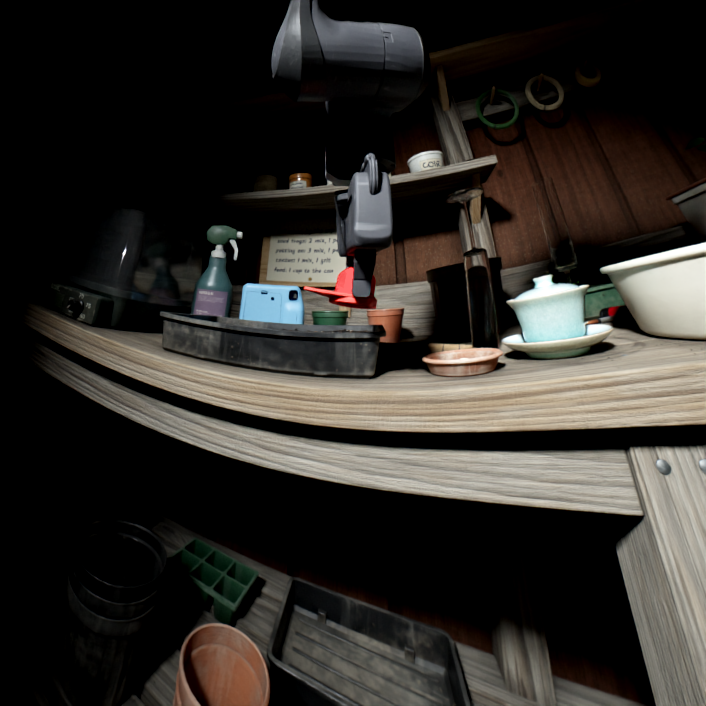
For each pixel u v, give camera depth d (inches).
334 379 9.03
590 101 21.21
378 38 11.68
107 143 64.81
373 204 9.52
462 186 24.20
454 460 4.36
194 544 11.08
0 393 34.00
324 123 42.67
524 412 3.83
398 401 6.27
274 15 63.43
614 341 4.68
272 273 30.90
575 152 20.11
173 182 41.44
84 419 25.15
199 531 13.76
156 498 17.49
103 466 21.79
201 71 64.13
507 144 26.11
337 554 9.01
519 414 3.88
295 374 10.08
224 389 9.45
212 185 45.77
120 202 42.35
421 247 25.85
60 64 100.40
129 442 23.62
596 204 16.04
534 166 22.95
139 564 7.59
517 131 26.06
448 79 31.95
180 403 10.48
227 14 72.91
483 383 5.30
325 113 40.93
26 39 90.92
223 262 24.60
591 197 16.73
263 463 7.16
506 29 28.10
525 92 25.54
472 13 32.06
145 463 21.07
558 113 23.51
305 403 7.76
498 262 15.44
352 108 14.17
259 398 8.63
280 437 7.77
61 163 68.54
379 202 9.48
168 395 10.98
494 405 4.49
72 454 21.72
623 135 16.86
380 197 9.59
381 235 8.74
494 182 24.88
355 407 6.84
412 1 46.55
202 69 64.36
